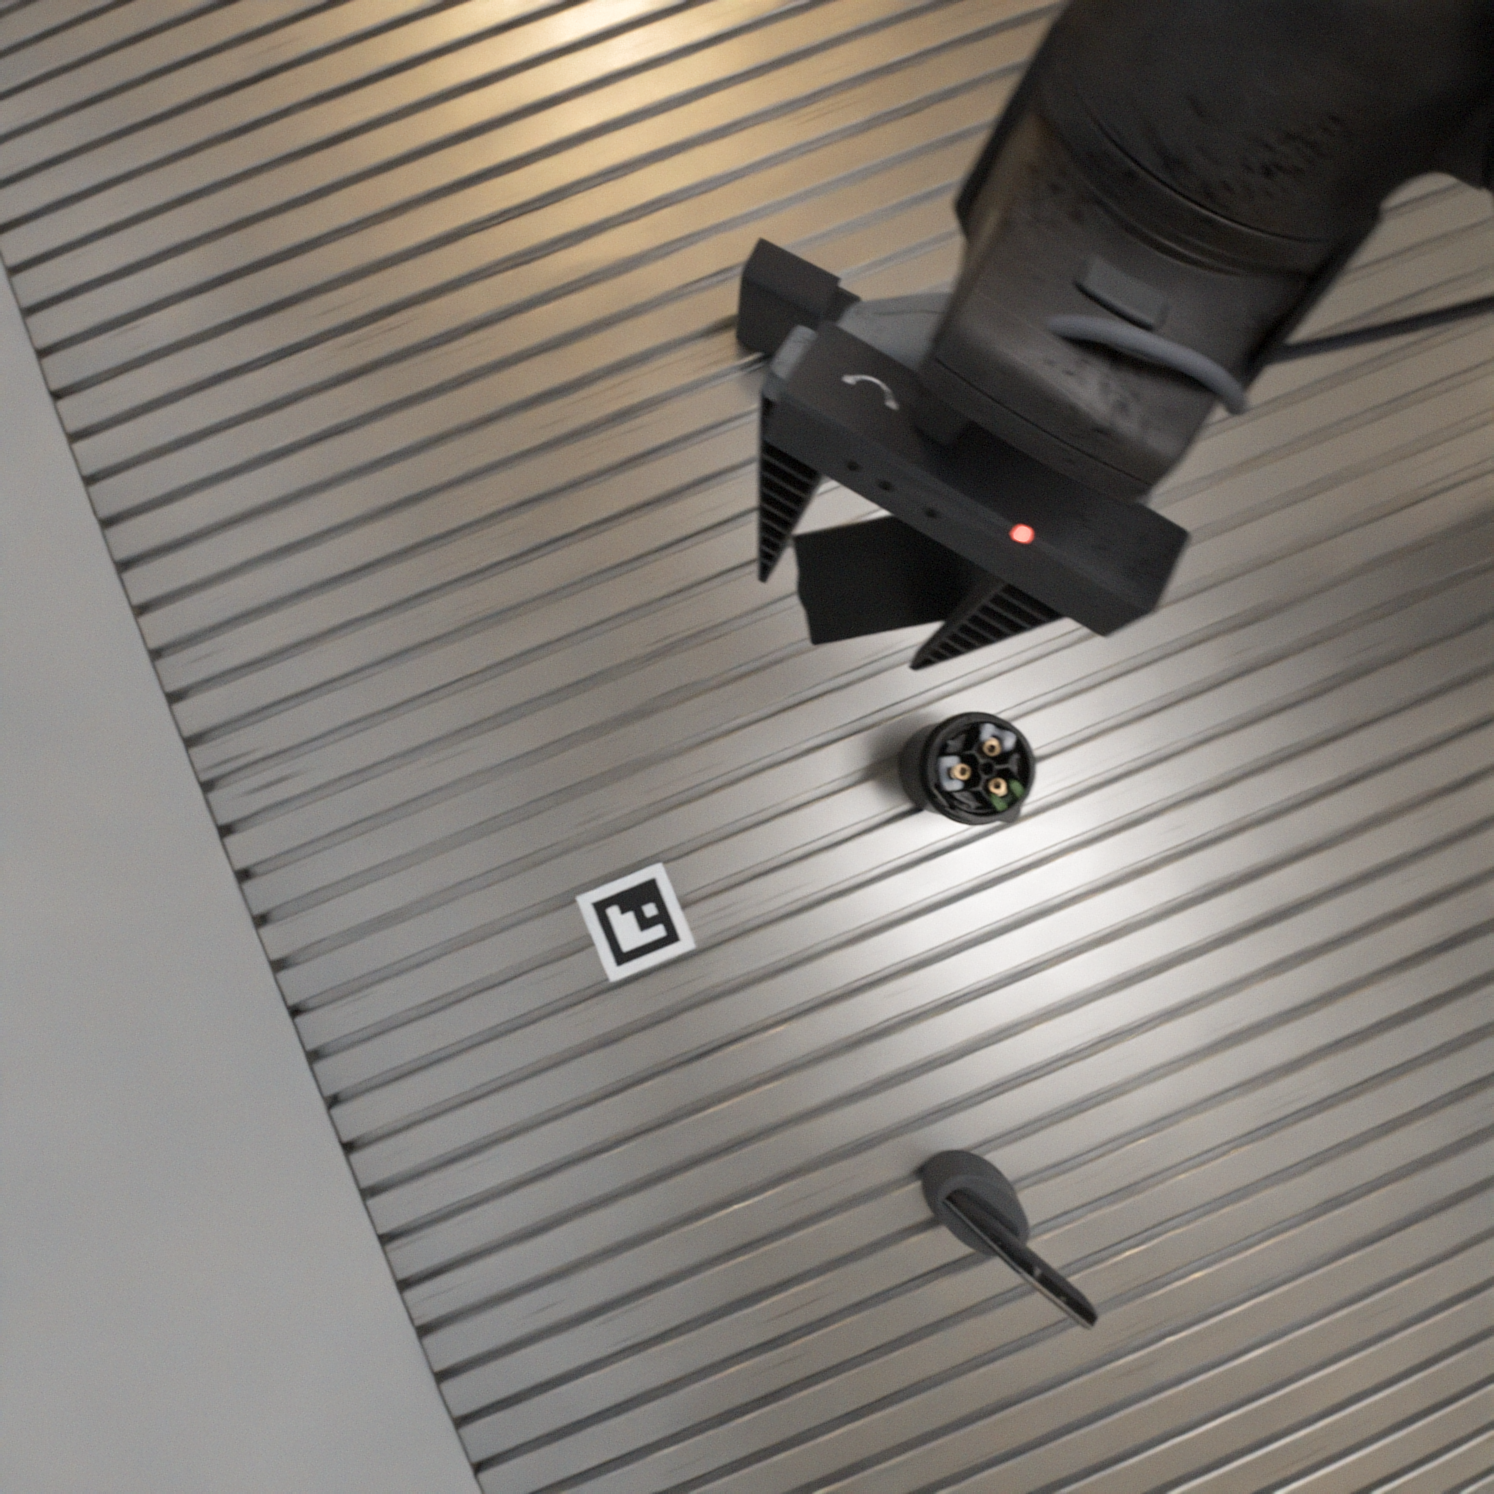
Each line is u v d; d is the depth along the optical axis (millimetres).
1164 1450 581
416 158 620
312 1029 586
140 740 547
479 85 621
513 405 608
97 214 607
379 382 604
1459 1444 587
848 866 594
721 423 612
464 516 601
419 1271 580
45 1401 320
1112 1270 586
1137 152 181
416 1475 516
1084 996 605
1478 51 148
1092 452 193
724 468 605
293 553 610
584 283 617
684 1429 589
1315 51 155
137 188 608
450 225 609
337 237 618
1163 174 180
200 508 599
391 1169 582
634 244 610
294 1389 450
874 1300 591
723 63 617
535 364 606
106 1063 418
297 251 615
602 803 594
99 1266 369
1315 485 622
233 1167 474
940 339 191
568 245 622
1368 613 618
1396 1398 584
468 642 597
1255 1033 597
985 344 188
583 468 603
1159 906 608
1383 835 600
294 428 602
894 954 592
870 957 592
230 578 609
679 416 606
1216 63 165
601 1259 587
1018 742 518
